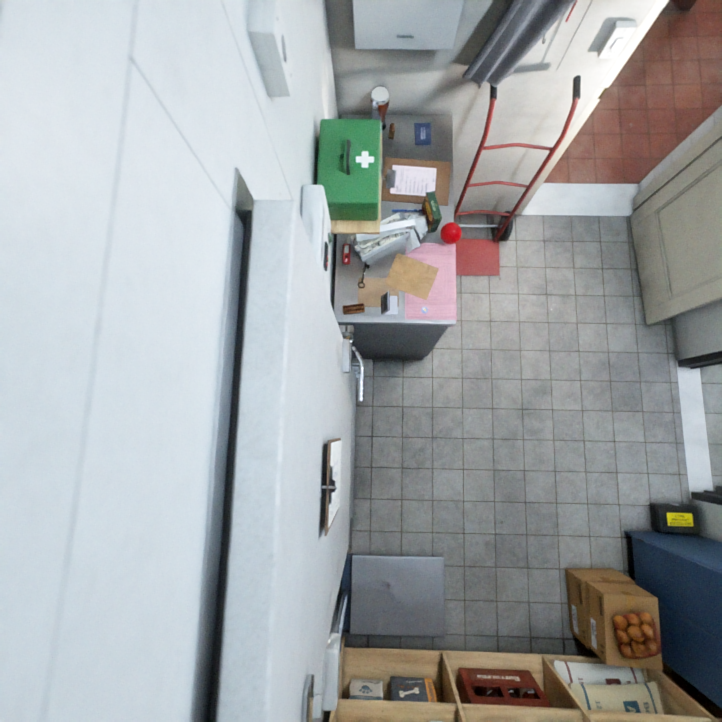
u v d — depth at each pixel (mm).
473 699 1958
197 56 445
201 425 474
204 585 483
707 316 2360
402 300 1748
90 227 284
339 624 1930
